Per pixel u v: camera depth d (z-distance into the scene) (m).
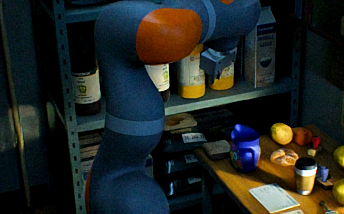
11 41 2.532
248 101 2.959
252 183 2.108
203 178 2.357
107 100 1.489
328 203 1.988
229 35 1.697
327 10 2.054
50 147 2.759
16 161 2.728
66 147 2.785
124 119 1.463
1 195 2.748
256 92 2.455
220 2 1.635
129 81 1.467
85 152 2.480
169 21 1.392
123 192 1.518
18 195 2.776
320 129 2.479
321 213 1.941
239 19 1.675
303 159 2.021
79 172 2.312
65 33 2.104
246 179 2.132
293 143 2.343
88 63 2.221
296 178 2.021
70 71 2.159
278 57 2.689
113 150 1.505
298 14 2.158
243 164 2.141
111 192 1.529
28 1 2.497
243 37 2.512
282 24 2.608
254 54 2.430
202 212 2.435
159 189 1.555
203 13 1.553
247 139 2.207
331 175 2.135
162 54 1.400
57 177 2.736
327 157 2.243
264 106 2.891
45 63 2.589
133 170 1.584
